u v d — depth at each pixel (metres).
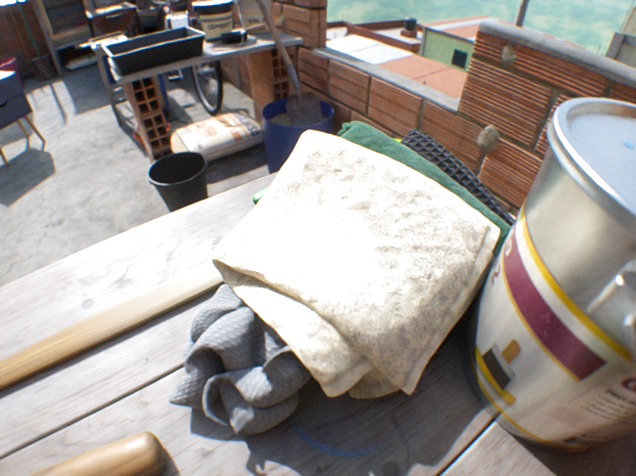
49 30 3.140
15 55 3.539
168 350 0.265
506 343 0.193
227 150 1.931
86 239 1.534
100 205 1.724
